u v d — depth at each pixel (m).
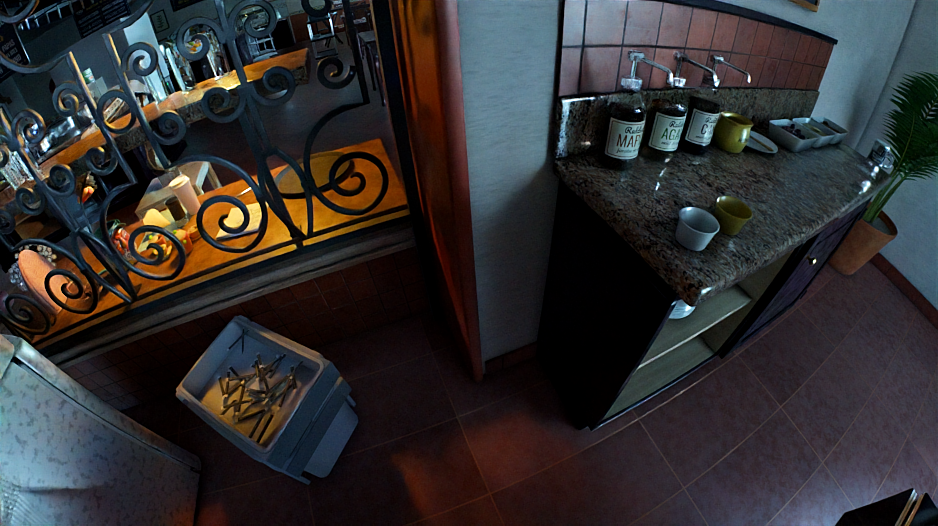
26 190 0.491
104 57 2.427
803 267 0.923
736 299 1.021
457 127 0.616
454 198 0.728
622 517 0.972
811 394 1.173
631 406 1.131
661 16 0.598
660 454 1.107
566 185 0.809
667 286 0.587
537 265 1.034
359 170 1.341
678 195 0.656
